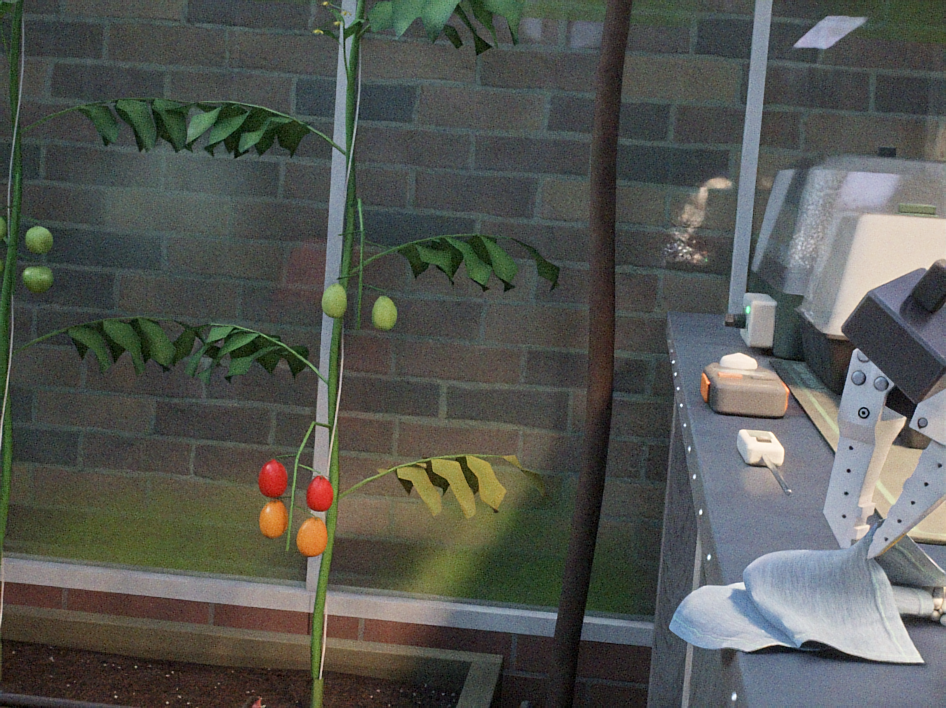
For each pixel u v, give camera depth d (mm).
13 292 2094
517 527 2470
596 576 2465
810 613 688
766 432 1129
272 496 2095
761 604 687
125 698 2224
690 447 1223
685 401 1398
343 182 2424
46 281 2090
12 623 2444
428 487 2168
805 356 1691
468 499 2164
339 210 2430
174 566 2539
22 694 2193
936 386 593
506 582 2482
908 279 612
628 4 2219
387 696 2303
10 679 2261
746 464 1086
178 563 2538
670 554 2295
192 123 2167
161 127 2217
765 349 1879
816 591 693
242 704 2243
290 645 2399
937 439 659
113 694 2235
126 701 2214
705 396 1347
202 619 2510
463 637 2466
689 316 2271
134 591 2517
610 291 2273
